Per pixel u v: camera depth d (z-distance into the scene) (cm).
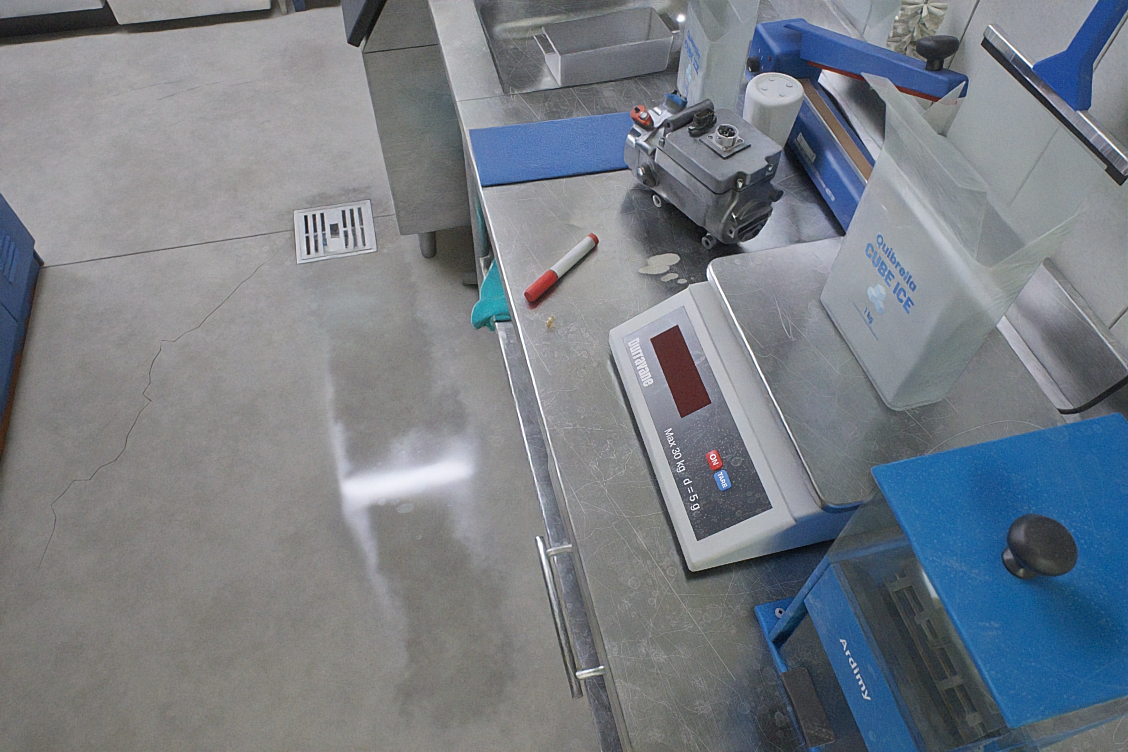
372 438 186.5
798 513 72.1
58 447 183.6
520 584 165.9
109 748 146.0
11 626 158.9
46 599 162.3
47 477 178.9
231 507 175.3
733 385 80.7
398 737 147.9
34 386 193.7
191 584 164.7
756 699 70.8
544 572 87.5
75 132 252.1
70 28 286.0
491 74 127.2
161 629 159.1
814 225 107.5
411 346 203.0
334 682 153.5
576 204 109.2
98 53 278.4
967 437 74.1
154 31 287.2
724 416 80.1
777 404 76.0
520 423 163.1
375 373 197.7
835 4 124.5
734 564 78.4
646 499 82.5
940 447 73.3
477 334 205.7
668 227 106.8
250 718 149.4
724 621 74.9
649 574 77.6
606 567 77.9
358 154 248.0
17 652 155.9
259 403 191.8
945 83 85.2
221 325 206.1
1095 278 86.8
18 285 198.2
